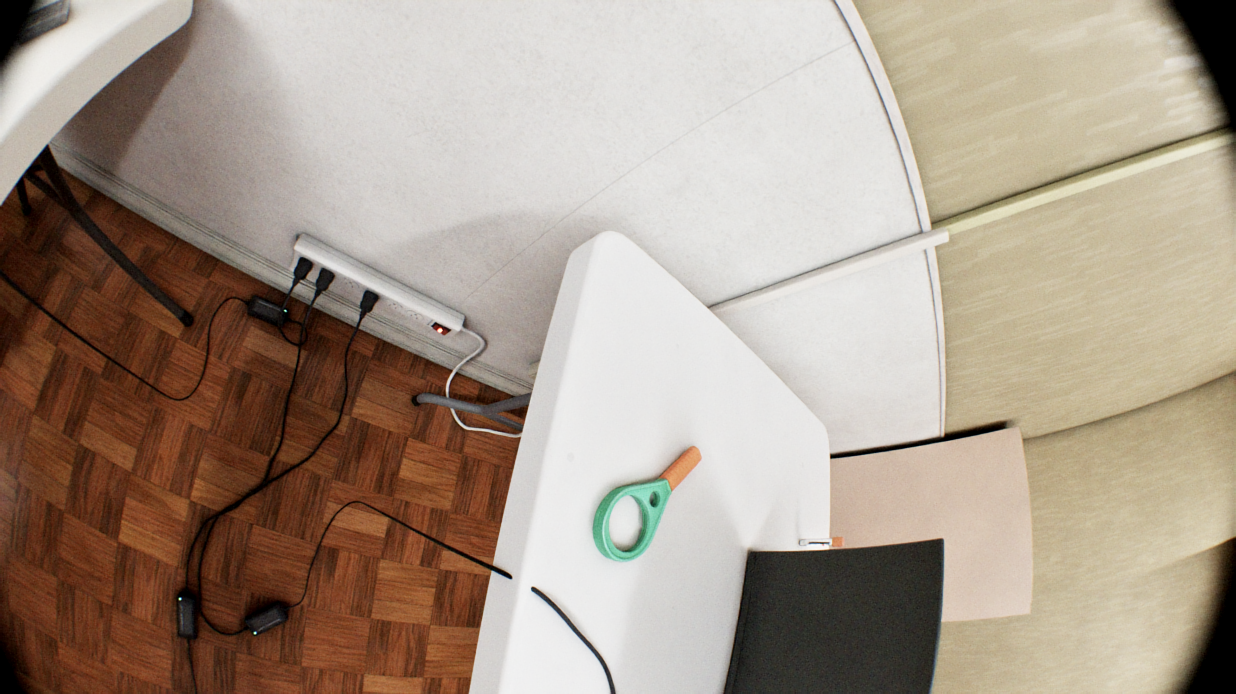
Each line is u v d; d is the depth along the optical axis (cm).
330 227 49.7
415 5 21.4
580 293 33.4
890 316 50.9
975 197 28.6
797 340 62.5
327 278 54.4
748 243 44.2
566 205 43.2
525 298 63.2
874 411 87.0
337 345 76.7
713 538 38.2
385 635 65.8
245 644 43.1
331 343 75.7
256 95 26.8
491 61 27.0
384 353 84.8
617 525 29.4
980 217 29.3
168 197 40.0
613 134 33.6
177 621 33.9
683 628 31.8
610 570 27.7
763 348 66.9
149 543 35.2
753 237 43.2
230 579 46.3
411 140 35.4
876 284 45.4
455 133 34.6
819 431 74.1
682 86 27.8
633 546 29.5
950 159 26.2
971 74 17.8
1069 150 17.2
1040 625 78.5
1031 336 45.4
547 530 24.9
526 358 85.9
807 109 26.9
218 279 57.3
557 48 25.8
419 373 90.3
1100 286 28.3
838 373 71.1
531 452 28.2
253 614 46.3
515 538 25.0
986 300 42.0
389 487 78.1
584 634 24.4
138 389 40.6
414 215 46.8
